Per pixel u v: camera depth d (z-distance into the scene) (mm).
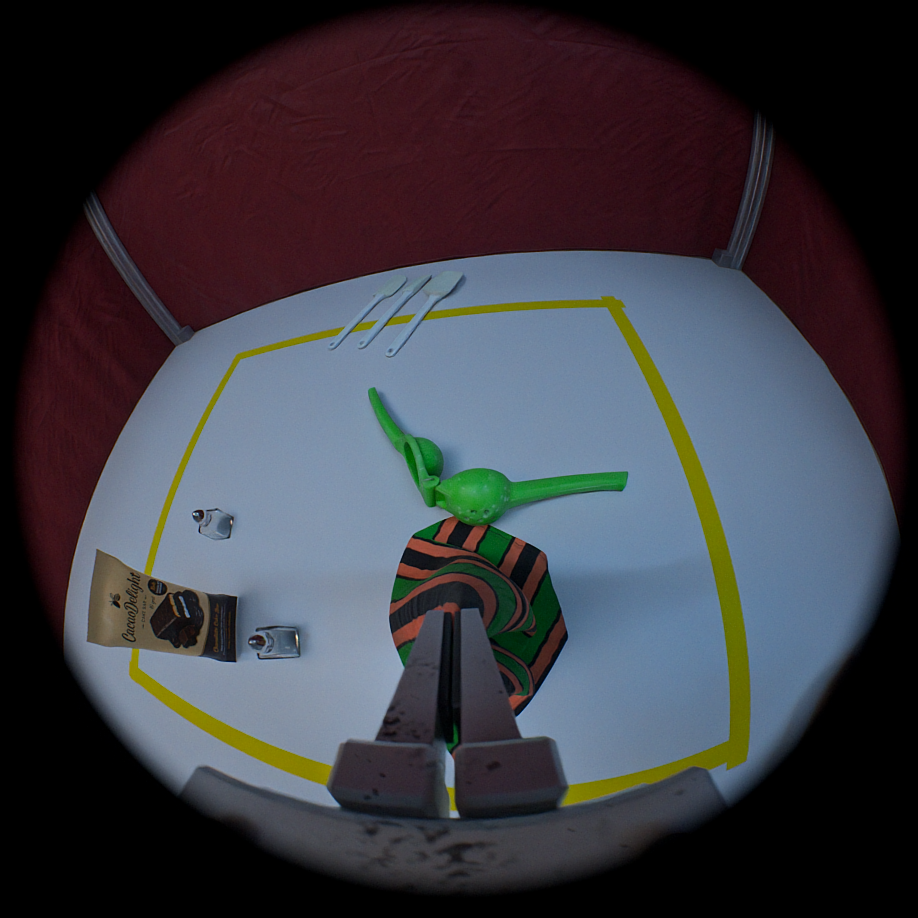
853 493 205
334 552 294
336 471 349
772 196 309
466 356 423
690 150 335
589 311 448
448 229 562
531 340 423
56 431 323
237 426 427
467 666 57
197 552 312
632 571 242
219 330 668
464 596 106
